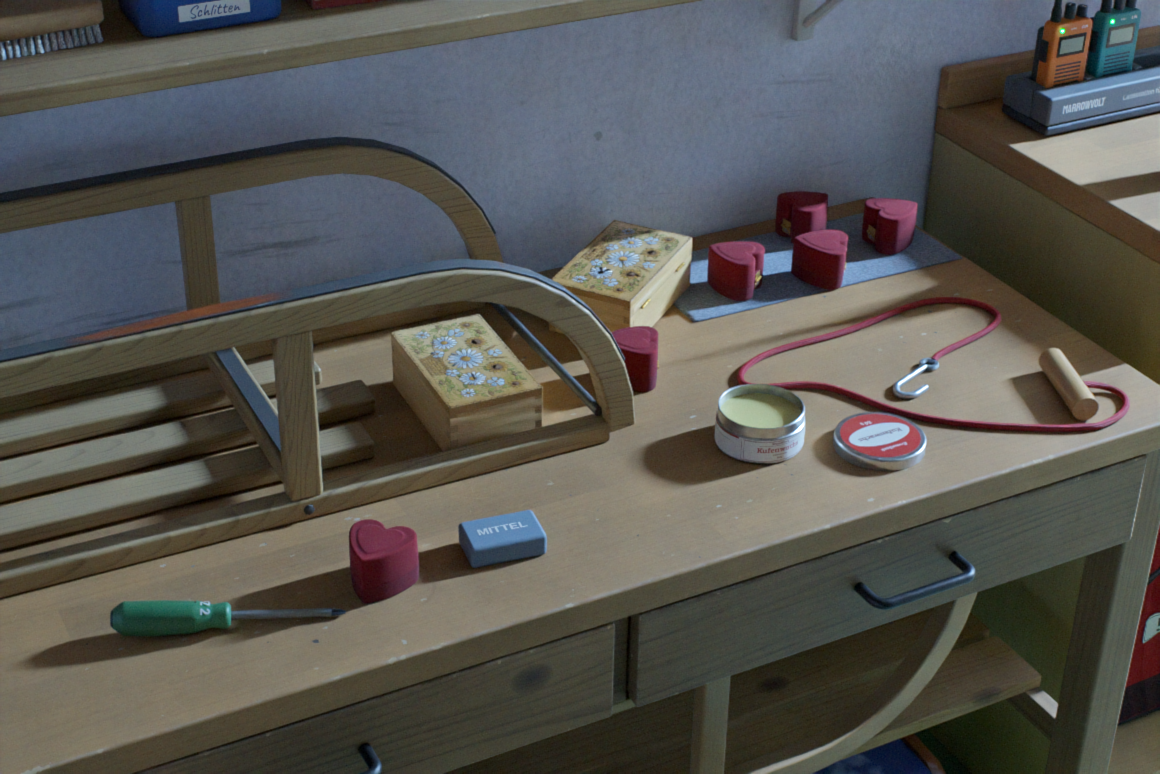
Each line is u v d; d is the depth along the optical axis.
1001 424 1.819
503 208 2.056
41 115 1.760
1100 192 2.067
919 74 2.249
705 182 2.172
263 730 1.478
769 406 1.799
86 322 1.883
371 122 1.929
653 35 2.042
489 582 1.598
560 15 1.730
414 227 2.014
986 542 1.799
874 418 1.814
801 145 2.214
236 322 1.543
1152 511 1.925
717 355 1.942
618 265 1.982
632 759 2.050
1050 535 1.841
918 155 2.310
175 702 1.459
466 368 1.793
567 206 2.096
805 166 2.232
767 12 2.100
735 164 2.181
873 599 1.717
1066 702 2.079
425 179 1.911
